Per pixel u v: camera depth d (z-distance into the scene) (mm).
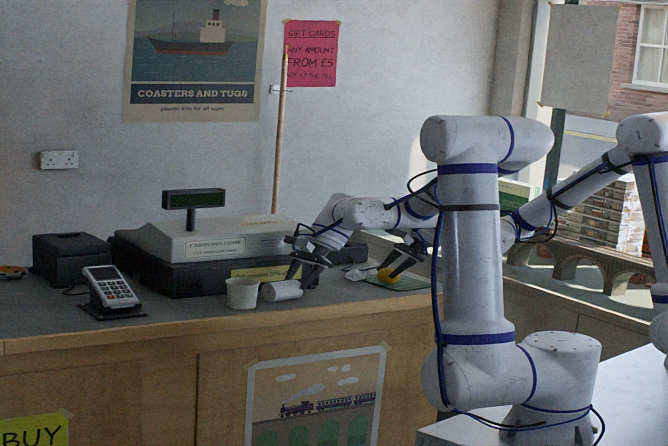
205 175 4690
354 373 2947
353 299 2879
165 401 2679
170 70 4465
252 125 4735
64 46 4208
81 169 4394
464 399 2195
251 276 2888
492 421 2261
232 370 2744
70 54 4230
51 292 2790
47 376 2487
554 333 2388
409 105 5126
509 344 2234
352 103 4962
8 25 4068
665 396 2694
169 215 4657
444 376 2225
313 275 2830
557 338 2351
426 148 2280
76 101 4300
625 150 2825
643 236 4414
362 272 3072
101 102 4355
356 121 5001
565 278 4251
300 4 4681
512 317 4264
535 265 4479
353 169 5069
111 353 2565
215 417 2759
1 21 4050
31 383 2471
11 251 4339
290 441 2904
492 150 2250
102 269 2676
